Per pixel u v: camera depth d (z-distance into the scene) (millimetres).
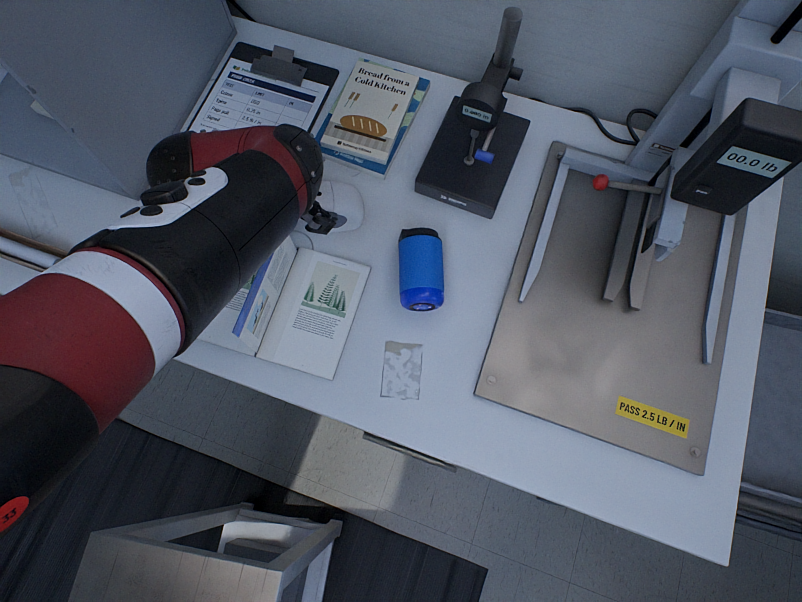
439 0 934
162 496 1631
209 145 537
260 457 1666
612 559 1557
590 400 809
